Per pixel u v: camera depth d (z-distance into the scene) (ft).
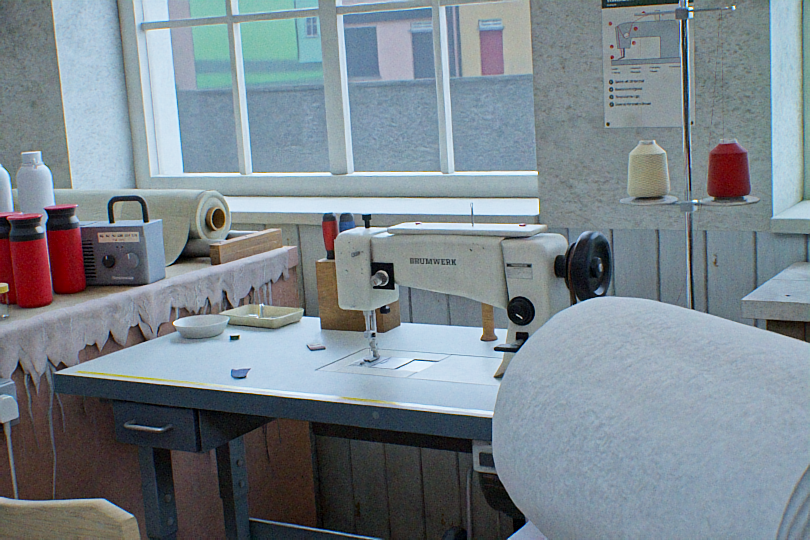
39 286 8.706
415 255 7.557
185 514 9.658
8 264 8.848
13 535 5.151
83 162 12.569
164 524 8.683
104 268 9.373
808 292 7.954
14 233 8.639
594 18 9.477
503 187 11.104
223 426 8.004
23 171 10.248
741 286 9.301
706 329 4.360
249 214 11.325
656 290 9.634
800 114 9.654
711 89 9.139
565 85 9.691
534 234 7.225
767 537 3.472
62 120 12.353
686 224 7.708
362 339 8.627
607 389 4.357
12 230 8.663
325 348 8.402
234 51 12.351
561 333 4.837
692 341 4.304
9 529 5.155
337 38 11.742
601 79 9.539
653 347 4.383
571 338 4.758
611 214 9.700
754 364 3.979
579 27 9.549
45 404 8.402
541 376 4.718
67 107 12.359
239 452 9.364
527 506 4.817
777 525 3.452
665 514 3.869
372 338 8.047
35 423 8.334
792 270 8.685
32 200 10.260
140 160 13.121
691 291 7.772
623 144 9.548
